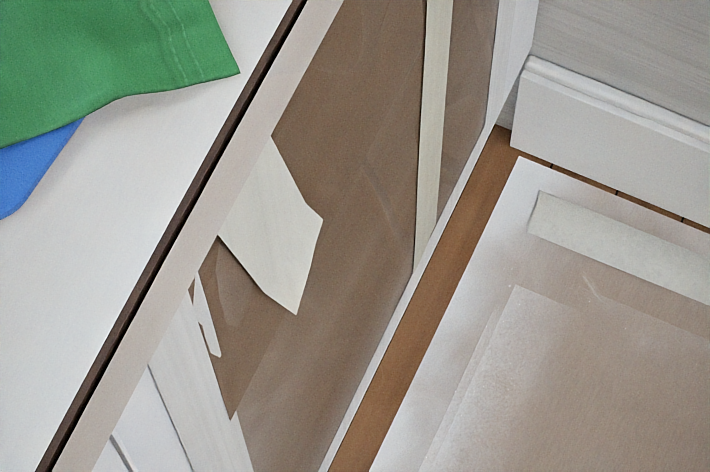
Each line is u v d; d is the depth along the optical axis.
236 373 0.681
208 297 0.590
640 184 1.272
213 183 0.452
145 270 0.432
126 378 0.446
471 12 0.882
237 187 0.477
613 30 1.122
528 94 1.225
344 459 1.220
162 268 0.438
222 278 0.597
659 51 1.119
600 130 1.224
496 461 1.215
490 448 1.219
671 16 1.074
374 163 0.790
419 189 0.948
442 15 0.801
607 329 1.255
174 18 0.452
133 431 0.576
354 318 0.917
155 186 0.437
